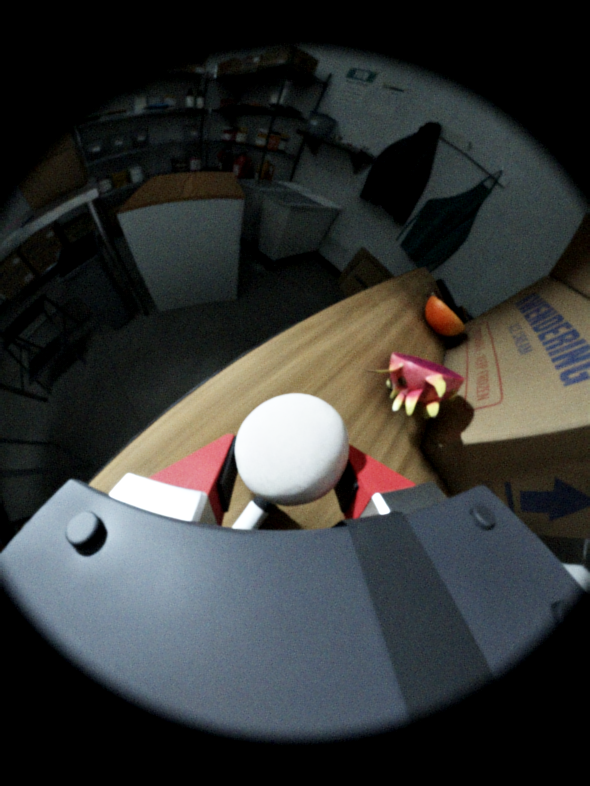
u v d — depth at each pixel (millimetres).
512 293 567
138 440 105
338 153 637
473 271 722
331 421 60
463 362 219
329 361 181
